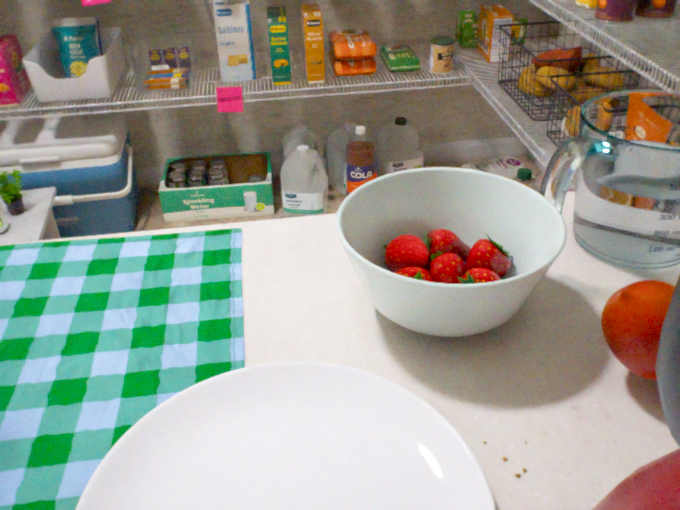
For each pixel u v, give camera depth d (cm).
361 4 231.8
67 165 211.6
